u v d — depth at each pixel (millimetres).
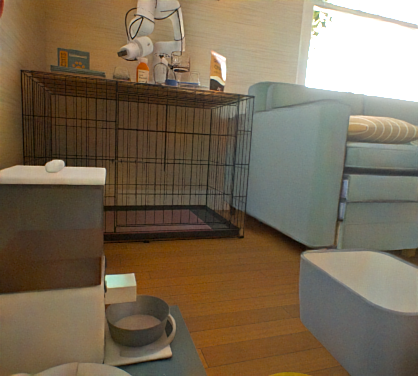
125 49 1281
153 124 1801
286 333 705
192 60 1812
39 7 1430
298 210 1133
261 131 1410
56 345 516
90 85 1277
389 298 782
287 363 607
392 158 1121
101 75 1237
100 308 532
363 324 544
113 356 577
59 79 1180
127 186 1811
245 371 579
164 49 1559
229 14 1836
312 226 1067
